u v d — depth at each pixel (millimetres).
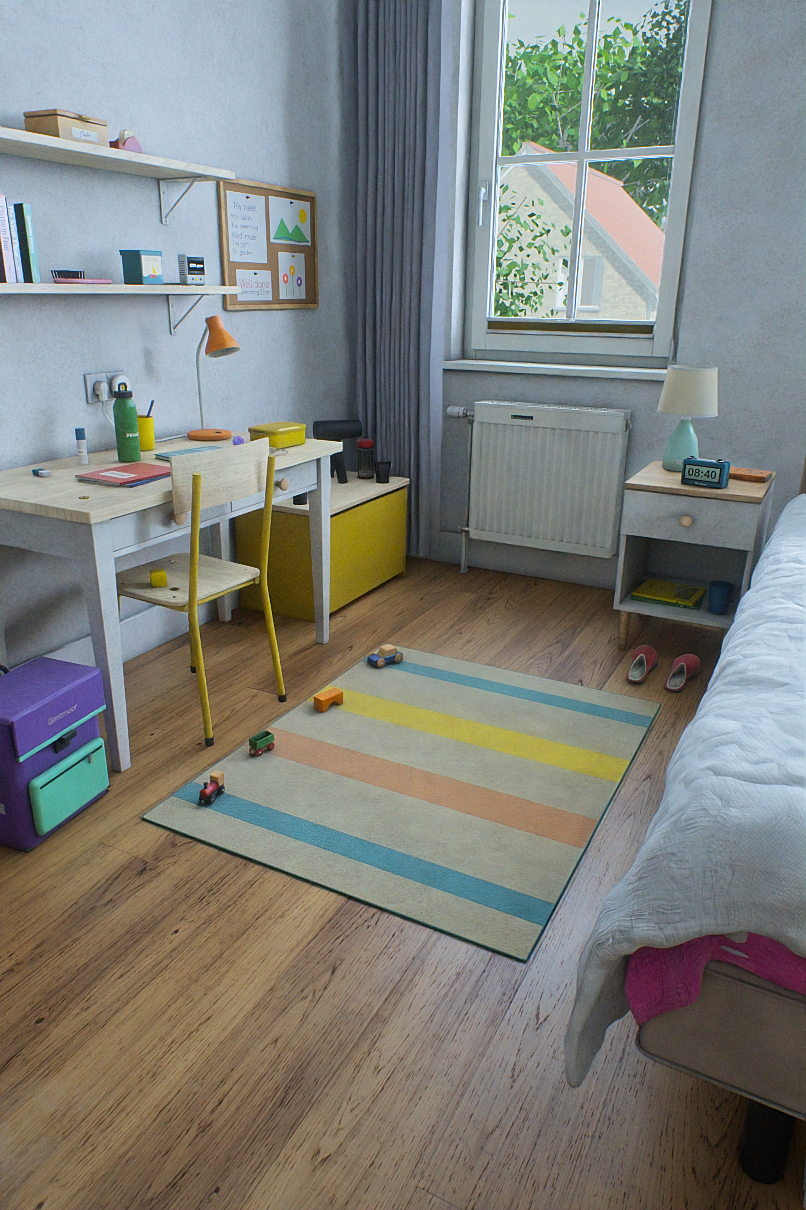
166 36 2464
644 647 2763
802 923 928
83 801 1912
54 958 1527
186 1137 1207
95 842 1846
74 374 2383
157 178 2522
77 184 2284
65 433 2391
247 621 3082
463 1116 1241
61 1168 1163
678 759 1143
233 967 1510
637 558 2937
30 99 2119
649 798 2027
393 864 1777
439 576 3588
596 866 1785
